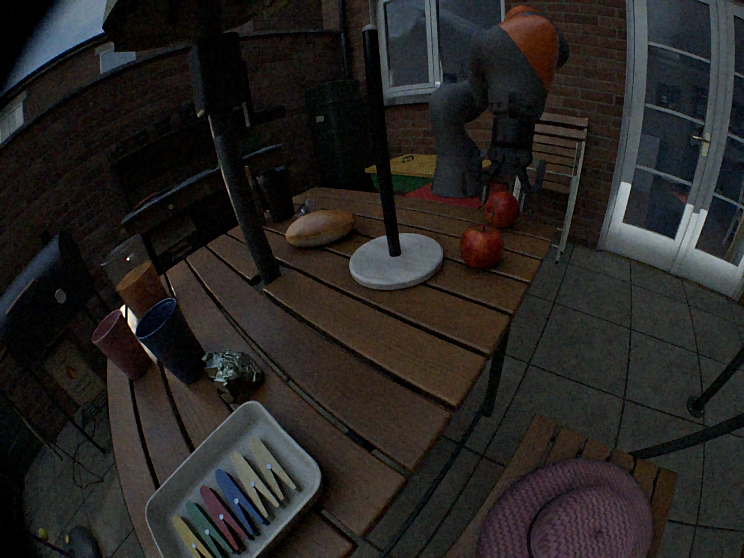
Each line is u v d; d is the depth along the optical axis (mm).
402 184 1786
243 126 1504
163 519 106
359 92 1920
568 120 1410
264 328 329
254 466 182
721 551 298
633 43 909
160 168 1073
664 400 884
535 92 354
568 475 366
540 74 333
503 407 980
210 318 347
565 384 1031
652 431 792
